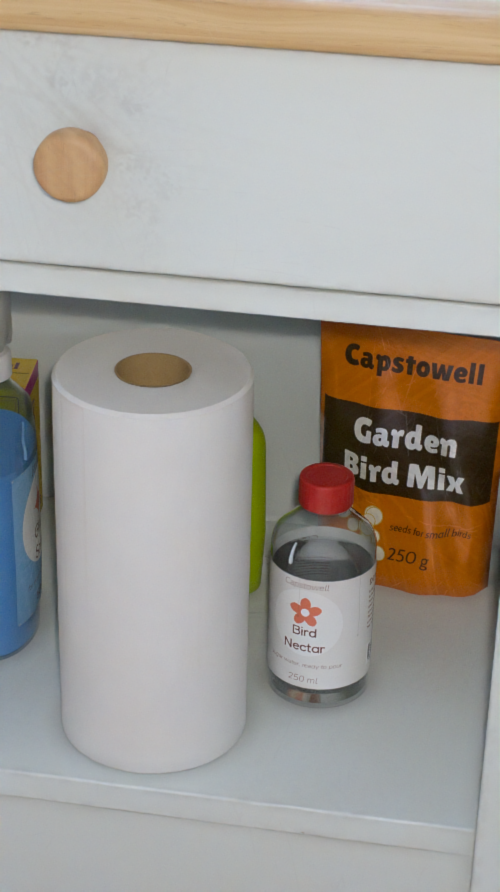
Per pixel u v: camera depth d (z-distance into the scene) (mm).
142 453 970
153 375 1028
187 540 998
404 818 1037
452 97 835
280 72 843
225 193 873
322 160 858
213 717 1061
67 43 854
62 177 851
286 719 1112
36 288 919
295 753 1085
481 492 1199
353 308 895
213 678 1048
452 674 1155
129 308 1252
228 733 1077
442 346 1175
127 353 1022
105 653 1033
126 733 1053
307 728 1105
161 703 1042
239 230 881
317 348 1242
